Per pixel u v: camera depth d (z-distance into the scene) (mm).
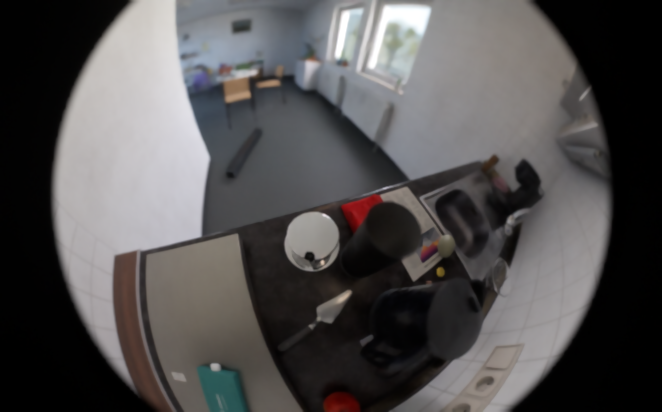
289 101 3008
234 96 1987
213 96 3117
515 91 487
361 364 222
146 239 410
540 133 415
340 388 178
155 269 216
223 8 1540
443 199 674
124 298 131
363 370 212
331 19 2040
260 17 2538
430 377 163
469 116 953
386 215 295
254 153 1820
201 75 2292
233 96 1987
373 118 1959
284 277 334
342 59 2465
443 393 95
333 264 372
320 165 1840
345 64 2309
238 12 2087
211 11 1448
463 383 89
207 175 1444
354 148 2168
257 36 3049
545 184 456
